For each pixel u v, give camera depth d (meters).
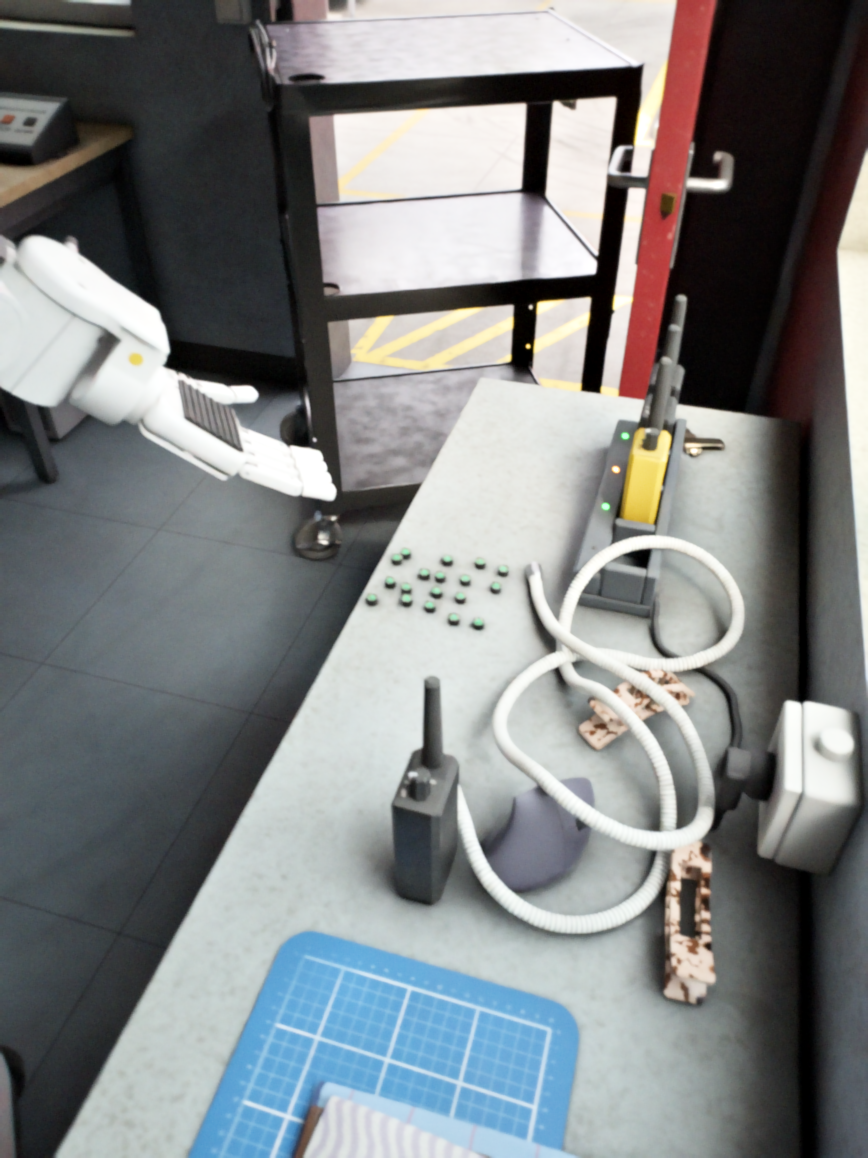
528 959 0.668
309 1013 0.638
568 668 0.864
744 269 2.309
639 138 4.945
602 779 0.788
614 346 3.130
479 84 1.637
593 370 2.057
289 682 1.961
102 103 2.541
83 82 2.520
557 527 1.057
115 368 0.689
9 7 2.546
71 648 2.045
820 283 1.408
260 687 1.951
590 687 0.807
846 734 0.645
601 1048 0.621
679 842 0.682
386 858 0.731
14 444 2.686
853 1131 0.520
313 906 0.701
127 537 2.348
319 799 0.775
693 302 2.398
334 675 0.883
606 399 1.278
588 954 0.671
